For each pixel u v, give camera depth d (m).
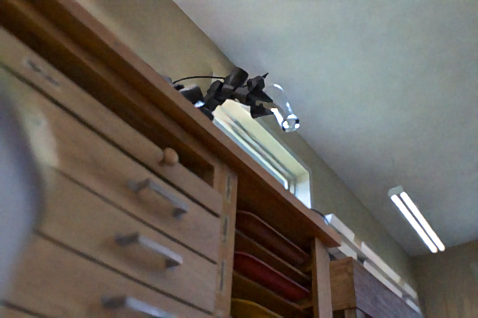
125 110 0.897
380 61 2.729
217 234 0.867
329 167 3.626
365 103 3.032
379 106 3.047
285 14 2.497
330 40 2.625
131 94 0.829
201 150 0.958
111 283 0.613
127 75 0.820
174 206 0.791
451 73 2.767
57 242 0.568
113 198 0.676
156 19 2.242
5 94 0.145
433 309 4.274
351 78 2.857
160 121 0.874
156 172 0.787
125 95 0.815
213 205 0.892
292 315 1.210
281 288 1.071
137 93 0.845
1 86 0.142
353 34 2.580
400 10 2.424
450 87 2.864
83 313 0.557
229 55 2.757
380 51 2.667
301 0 2.417
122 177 0.709
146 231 0.710
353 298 1.287
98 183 0.662
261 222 1.059
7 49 0.601
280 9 2.472
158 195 0.766
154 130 0.944
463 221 4.277
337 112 3.118
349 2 2.408
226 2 2.452
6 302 0.478
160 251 0.673
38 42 0.763
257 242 1.108
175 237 0.763
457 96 2.926
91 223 0.623
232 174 1.029
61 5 0.695
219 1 2.449
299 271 1.239
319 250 1.281
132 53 0.808
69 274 0.562
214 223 0.872
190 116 0.898
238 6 2.470
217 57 2.658
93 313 0.569
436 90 2.894
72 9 0.711
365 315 1.332
